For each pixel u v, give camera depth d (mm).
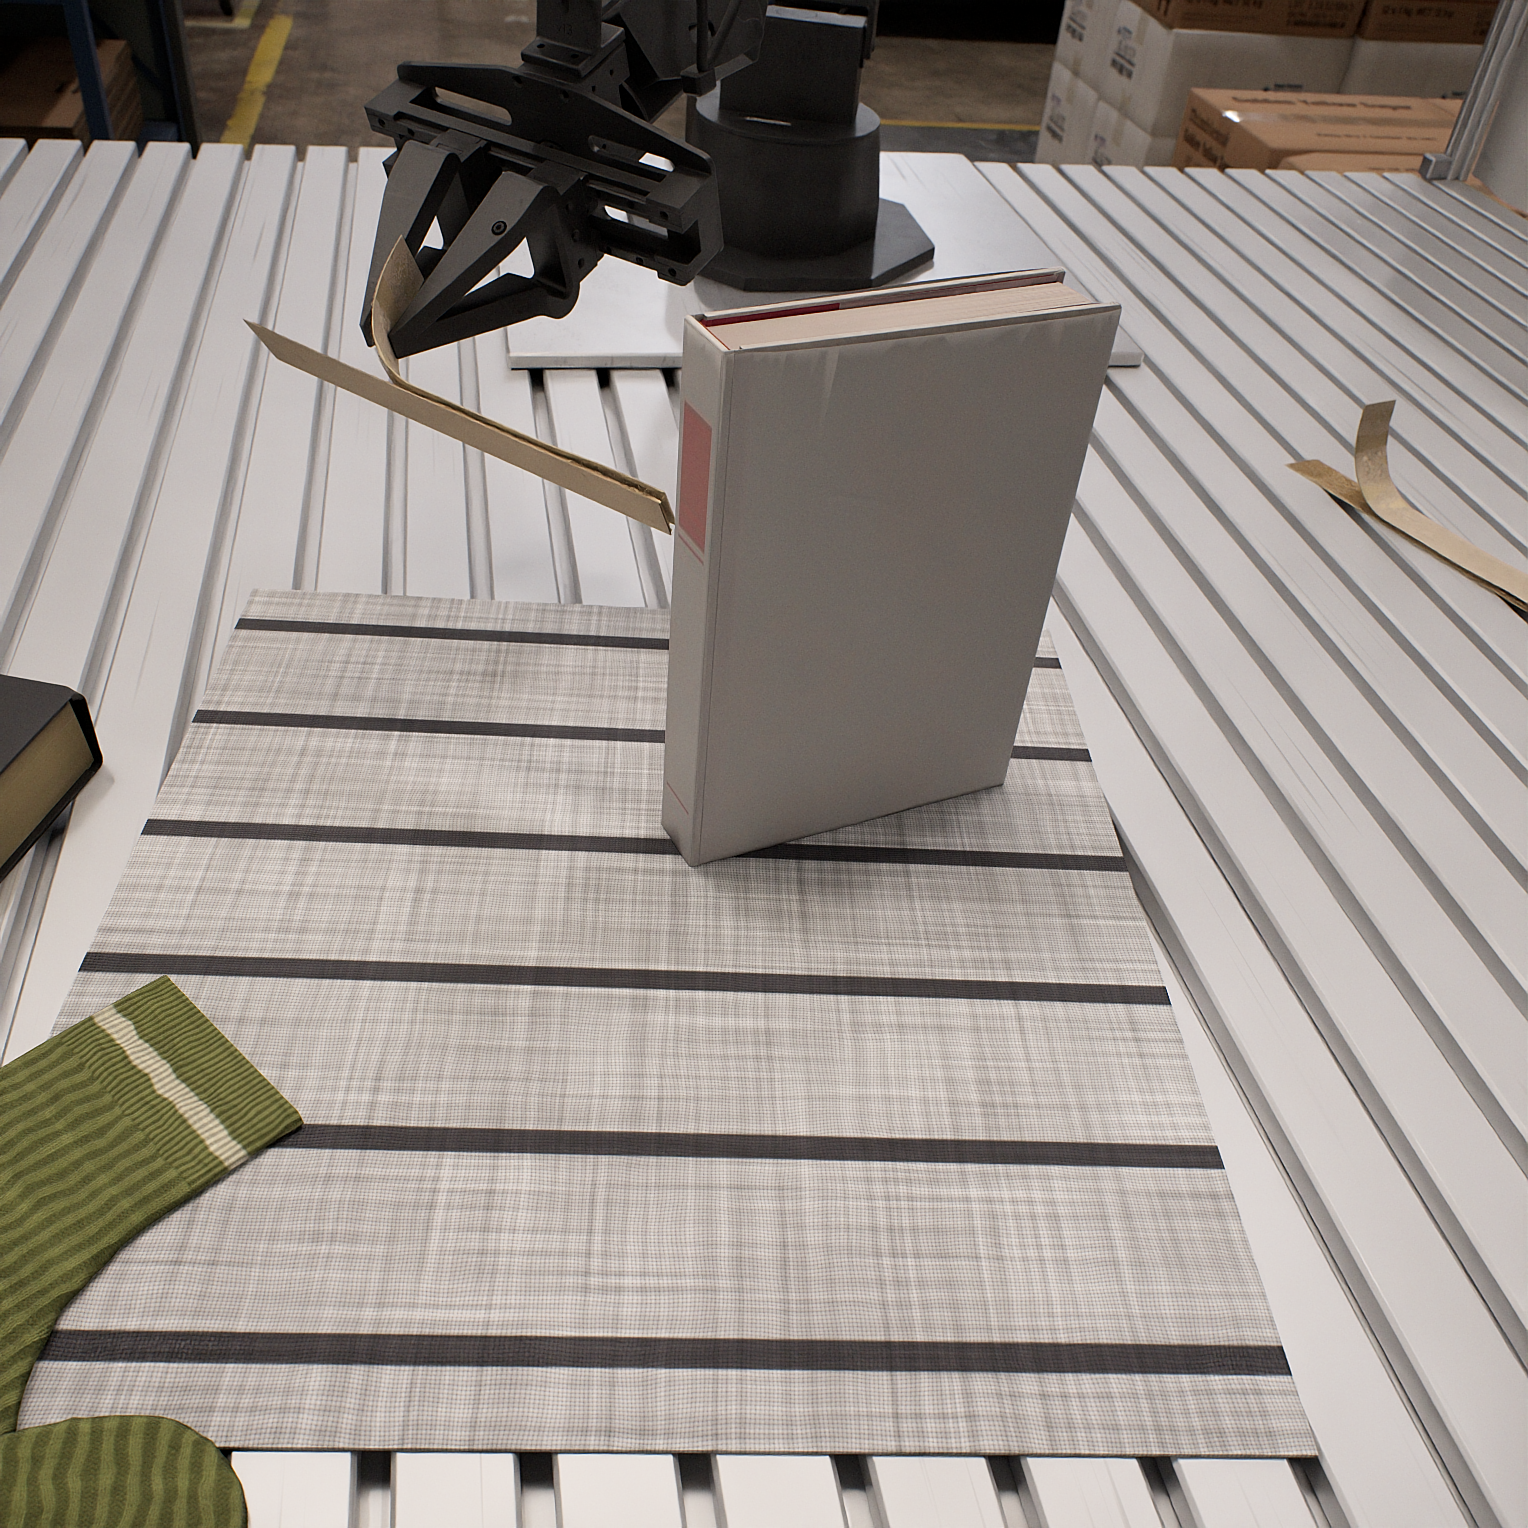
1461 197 1223
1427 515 765
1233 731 605
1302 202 1189
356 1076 425
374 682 574
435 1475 340
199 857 490
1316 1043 467
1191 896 517
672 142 514
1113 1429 360
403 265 507
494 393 787
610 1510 337
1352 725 608
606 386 832
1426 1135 442
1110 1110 438
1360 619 675
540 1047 439
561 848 508
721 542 422
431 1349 362
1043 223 1083
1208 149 2139
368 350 817
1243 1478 355
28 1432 332
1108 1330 381
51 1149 393
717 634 443
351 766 533
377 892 484
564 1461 345
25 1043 427
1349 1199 421
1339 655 657
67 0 2489
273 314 873
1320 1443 363
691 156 514
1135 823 546
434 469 716
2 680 504
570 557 675
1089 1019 465
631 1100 426
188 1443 335
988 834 532
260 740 541
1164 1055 456
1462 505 775
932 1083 440
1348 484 781
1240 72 2860
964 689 509
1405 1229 415
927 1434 355
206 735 541
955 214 1053
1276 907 516
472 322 520
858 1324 377
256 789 520
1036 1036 458
